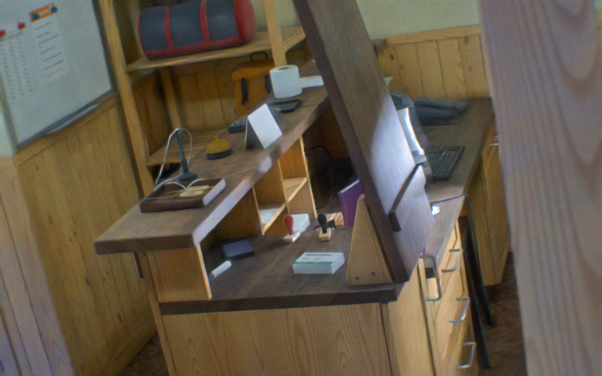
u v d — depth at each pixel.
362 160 2.413
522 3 0.971
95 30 4.512
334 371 2.607
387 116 2.678
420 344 2.846
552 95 0.992
